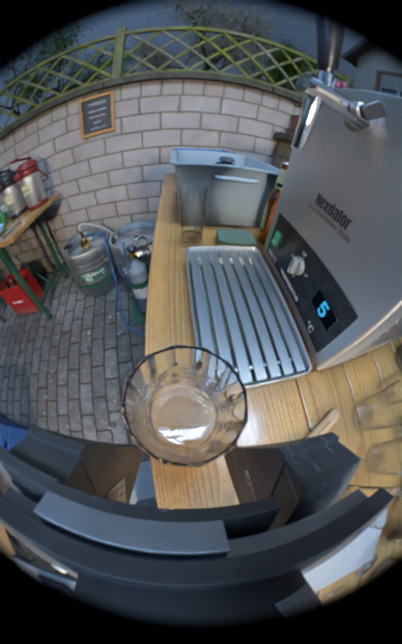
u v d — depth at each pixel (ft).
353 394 0.782
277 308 1.019
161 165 3.130
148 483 2.016
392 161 0.225
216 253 1.276
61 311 3.850
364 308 0.518
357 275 0.538
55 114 1.291
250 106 2.101
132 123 2.177
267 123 2.431
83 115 1.635
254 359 0.827
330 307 0.702
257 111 2.198
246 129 2.581
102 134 2.181
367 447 0.570
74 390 2.817
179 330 0.978
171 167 3.210
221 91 1.809
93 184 3.071
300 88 0.208
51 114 1.239
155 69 1.292
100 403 2.775
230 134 2.687
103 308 4.018
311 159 0.606
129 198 3.621
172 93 1.769
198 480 0.550
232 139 2.788
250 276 1.159
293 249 0.946
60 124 1.563
